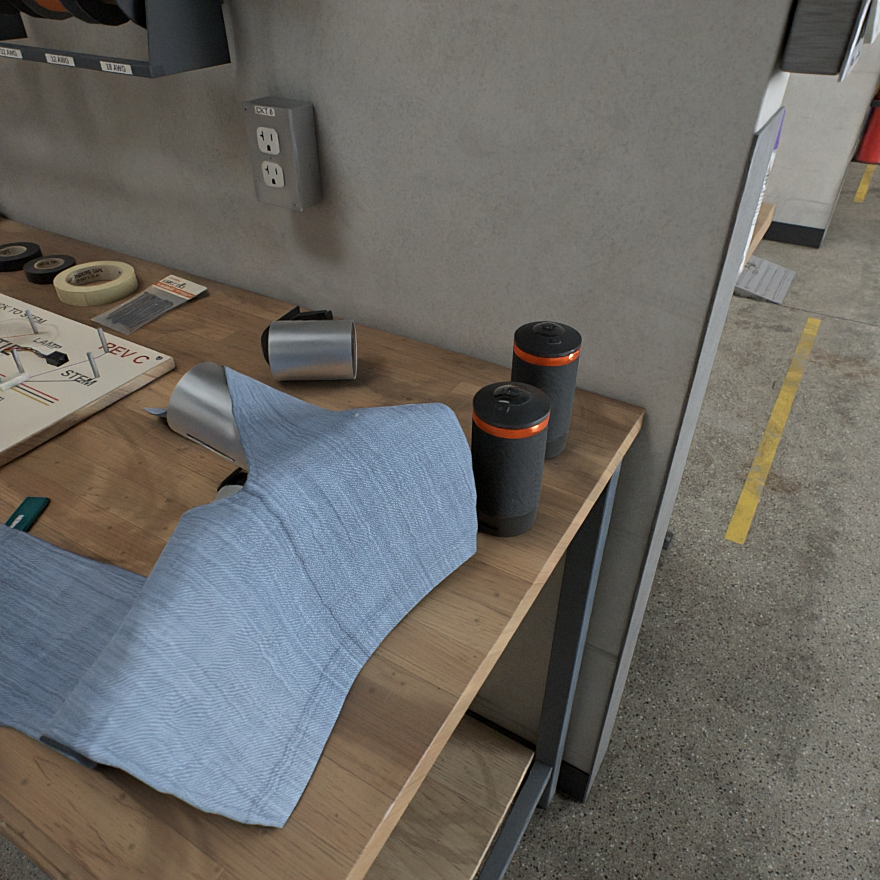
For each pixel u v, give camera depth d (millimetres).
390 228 856
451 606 566
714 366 2604
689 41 591
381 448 517
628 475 863
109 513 657
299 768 450
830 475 2092
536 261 775
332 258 933
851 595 1723
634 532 907
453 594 576
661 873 1225
